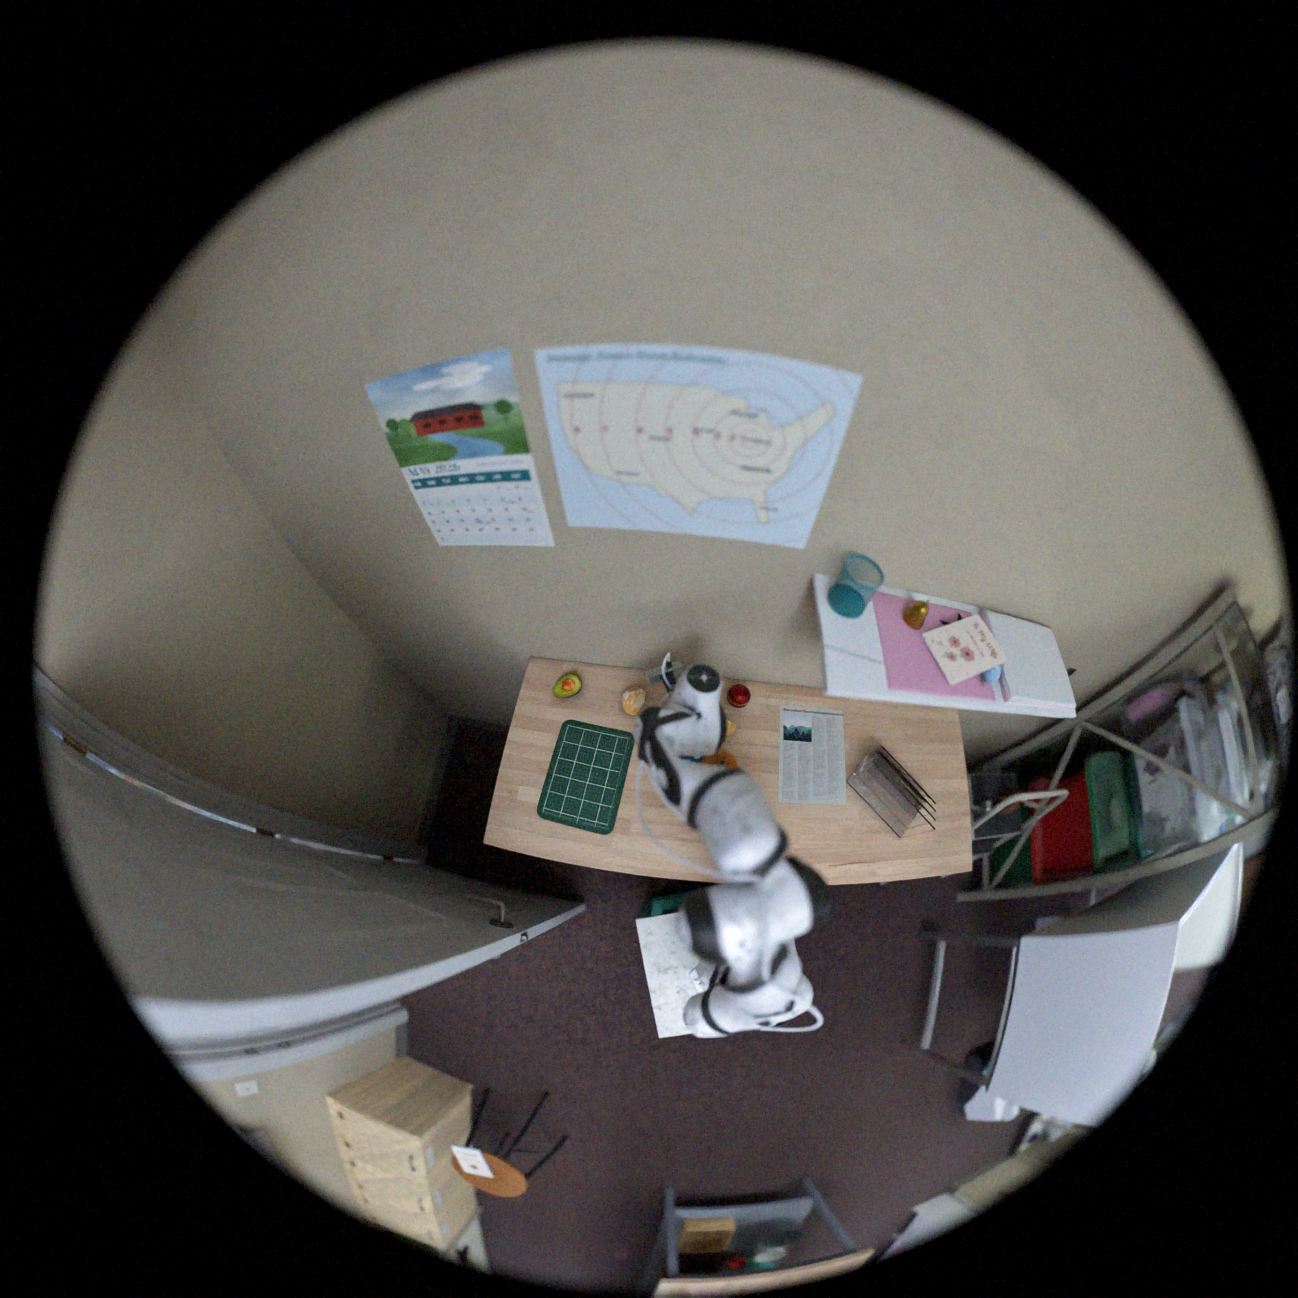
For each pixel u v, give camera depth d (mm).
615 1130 973
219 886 254
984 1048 985
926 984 1323
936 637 677
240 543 604
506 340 397
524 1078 1117
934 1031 1152
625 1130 976
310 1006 166
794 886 453
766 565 767
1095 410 251
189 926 117
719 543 733
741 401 471
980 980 1261
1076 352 197
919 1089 943
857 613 692
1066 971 506
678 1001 807
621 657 1174
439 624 1122
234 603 623
